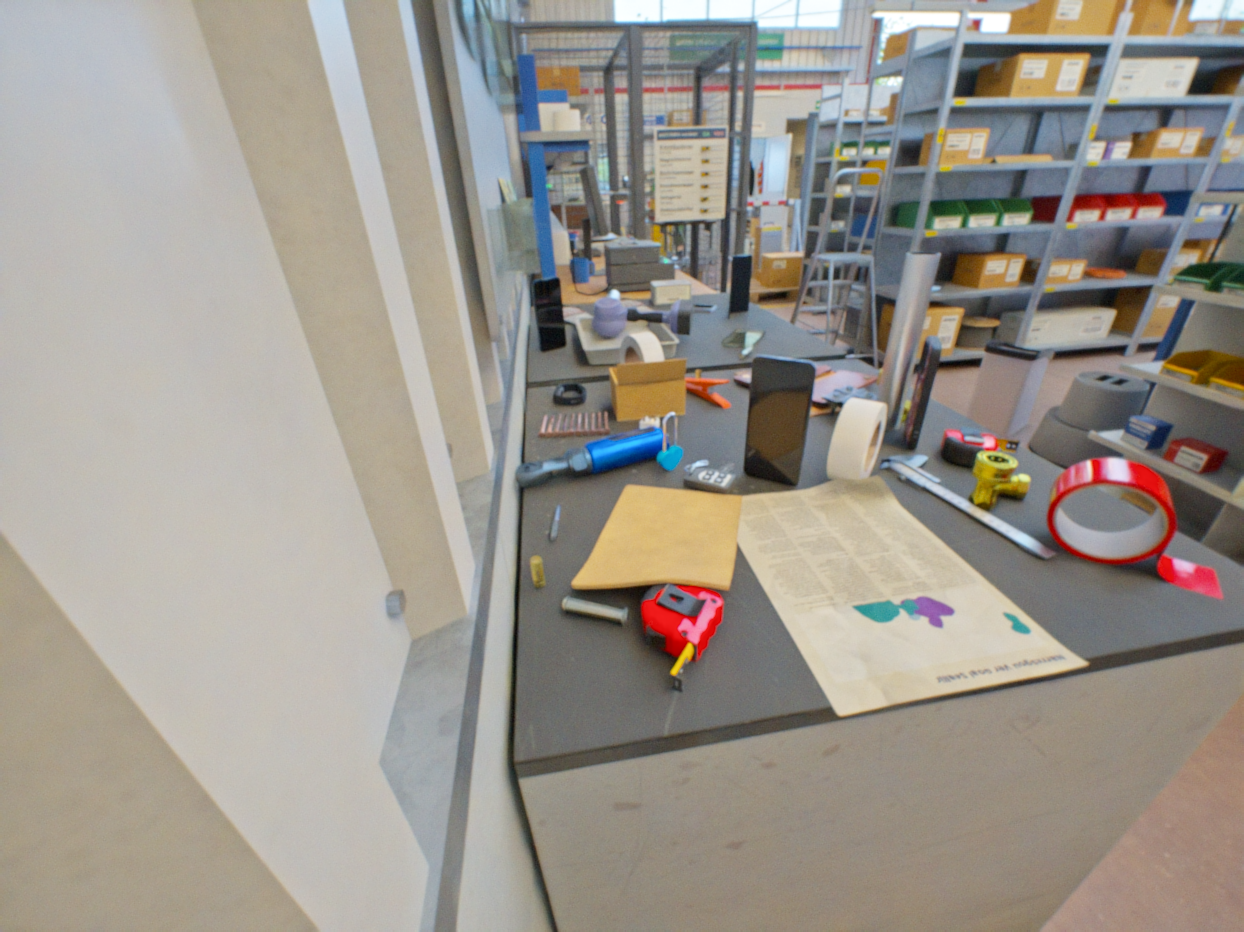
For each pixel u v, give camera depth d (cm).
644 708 38.4
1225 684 46.6
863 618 45.2
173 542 9.3
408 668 29.2
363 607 24.8
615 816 40.5
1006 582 48.4
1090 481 47.9
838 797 44.8
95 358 8.1
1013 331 370.9
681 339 127.5
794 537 55.8
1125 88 292.1
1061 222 321.8
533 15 951.0
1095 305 399.3
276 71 18.3
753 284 617.7
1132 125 339.2
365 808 15.7
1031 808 52.7
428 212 37.8
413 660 29.7
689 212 375.0
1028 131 330.9
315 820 12.9
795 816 45.2
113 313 8.6
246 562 11.4
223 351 16.3
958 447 66.8
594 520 60.2
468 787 26.0
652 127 1064.9
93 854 8.6
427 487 27.9
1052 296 391.7
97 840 8.6
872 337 384.4
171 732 8.8
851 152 459.0
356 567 24.5
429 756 24.6
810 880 52.4
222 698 10.1
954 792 48.0
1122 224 329.2
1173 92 295.6
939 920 65.0
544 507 63.1
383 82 33.3
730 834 44.9
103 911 9.1
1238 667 45.5
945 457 69.2
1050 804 53.0
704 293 190.1
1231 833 107.8
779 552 53.6
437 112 49.8
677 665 39.0
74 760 7.9
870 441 65.3
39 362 7.2
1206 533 170.9
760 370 60.4
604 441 68.5
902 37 308.5
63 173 7.9
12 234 7.0
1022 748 46.0
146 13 14.4
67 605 7.2
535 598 49.2
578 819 39.8
